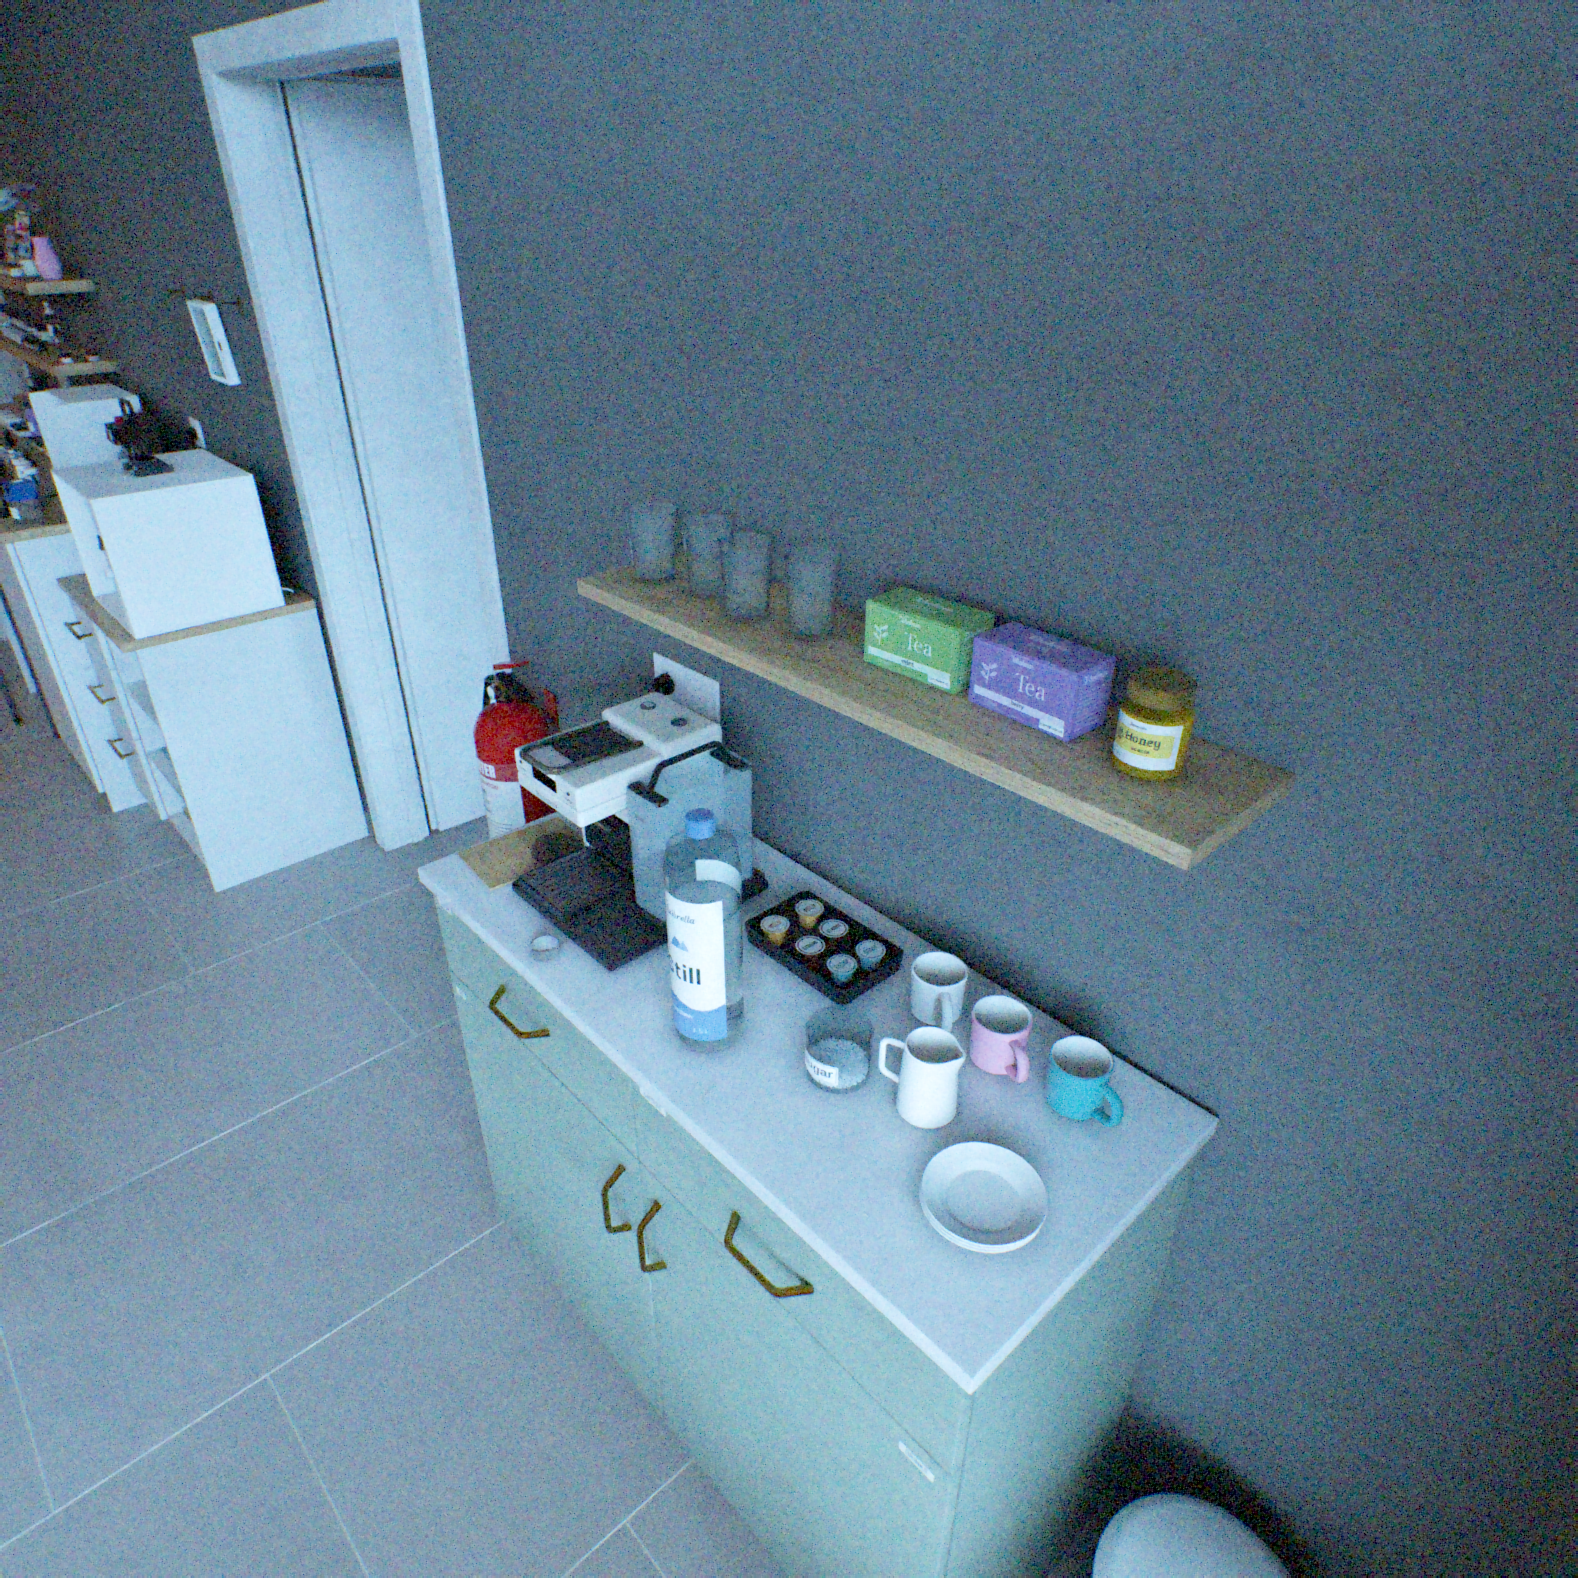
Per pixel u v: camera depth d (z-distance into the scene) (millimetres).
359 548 2875
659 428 1558
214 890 3119
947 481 1197
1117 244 962
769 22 1163
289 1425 1779
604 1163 1498
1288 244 858
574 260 1571
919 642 1166
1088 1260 1052
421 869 1634
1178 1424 1456
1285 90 823
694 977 1230
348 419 2846
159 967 2813
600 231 1503
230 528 2765
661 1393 1671
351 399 2739
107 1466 1722
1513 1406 1066
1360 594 909
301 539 2923
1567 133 711
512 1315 1953
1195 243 911
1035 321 1048
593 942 1444
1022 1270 1035
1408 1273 1103
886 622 1190
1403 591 883
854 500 1314
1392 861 968
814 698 1190
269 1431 1771
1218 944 1139
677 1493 1689
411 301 2718
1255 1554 1283
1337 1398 1231
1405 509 861
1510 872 896
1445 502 838
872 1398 1126
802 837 1642
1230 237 889
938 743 1069
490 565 2090
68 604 3192
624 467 1658
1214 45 849
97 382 4074
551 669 2077
